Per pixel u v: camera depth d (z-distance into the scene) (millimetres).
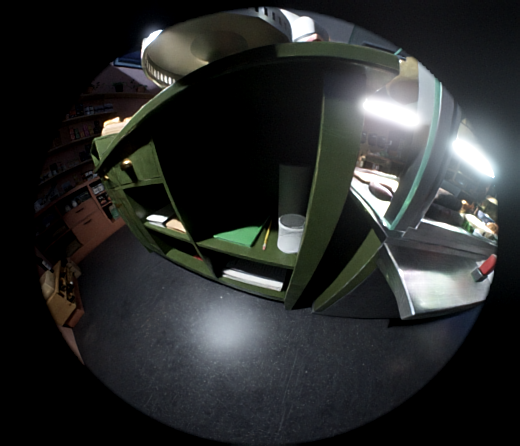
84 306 325
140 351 295
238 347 429
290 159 436
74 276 452
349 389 196
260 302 639
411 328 323
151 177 259
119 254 880
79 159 574
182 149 267
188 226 360
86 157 652
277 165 466
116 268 730
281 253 354
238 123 382
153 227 484
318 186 165
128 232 1221
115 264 765
